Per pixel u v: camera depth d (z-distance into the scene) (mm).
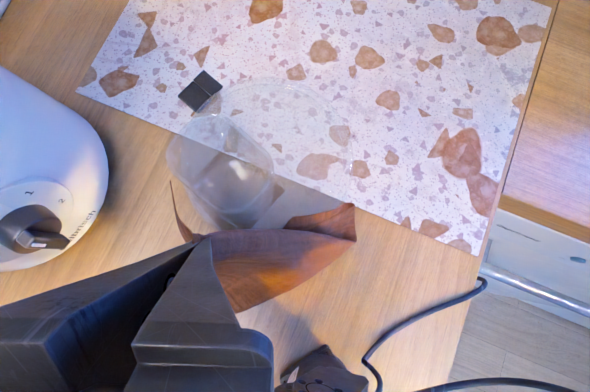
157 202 286
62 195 217
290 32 320
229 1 324
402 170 299
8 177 179
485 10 335
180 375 58
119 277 86
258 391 56
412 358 271
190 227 283
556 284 596
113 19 317
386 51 321
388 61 319
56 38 310
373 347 263
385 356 270
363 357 258
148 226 282
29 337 59
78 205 241
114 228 280
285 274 235
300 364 250
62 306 68
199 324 62
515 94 319
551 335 1166
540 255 466
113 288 78
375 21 327
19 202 190
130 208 284
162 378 57
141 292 89
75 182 232
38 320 62
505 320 1169
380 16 328
